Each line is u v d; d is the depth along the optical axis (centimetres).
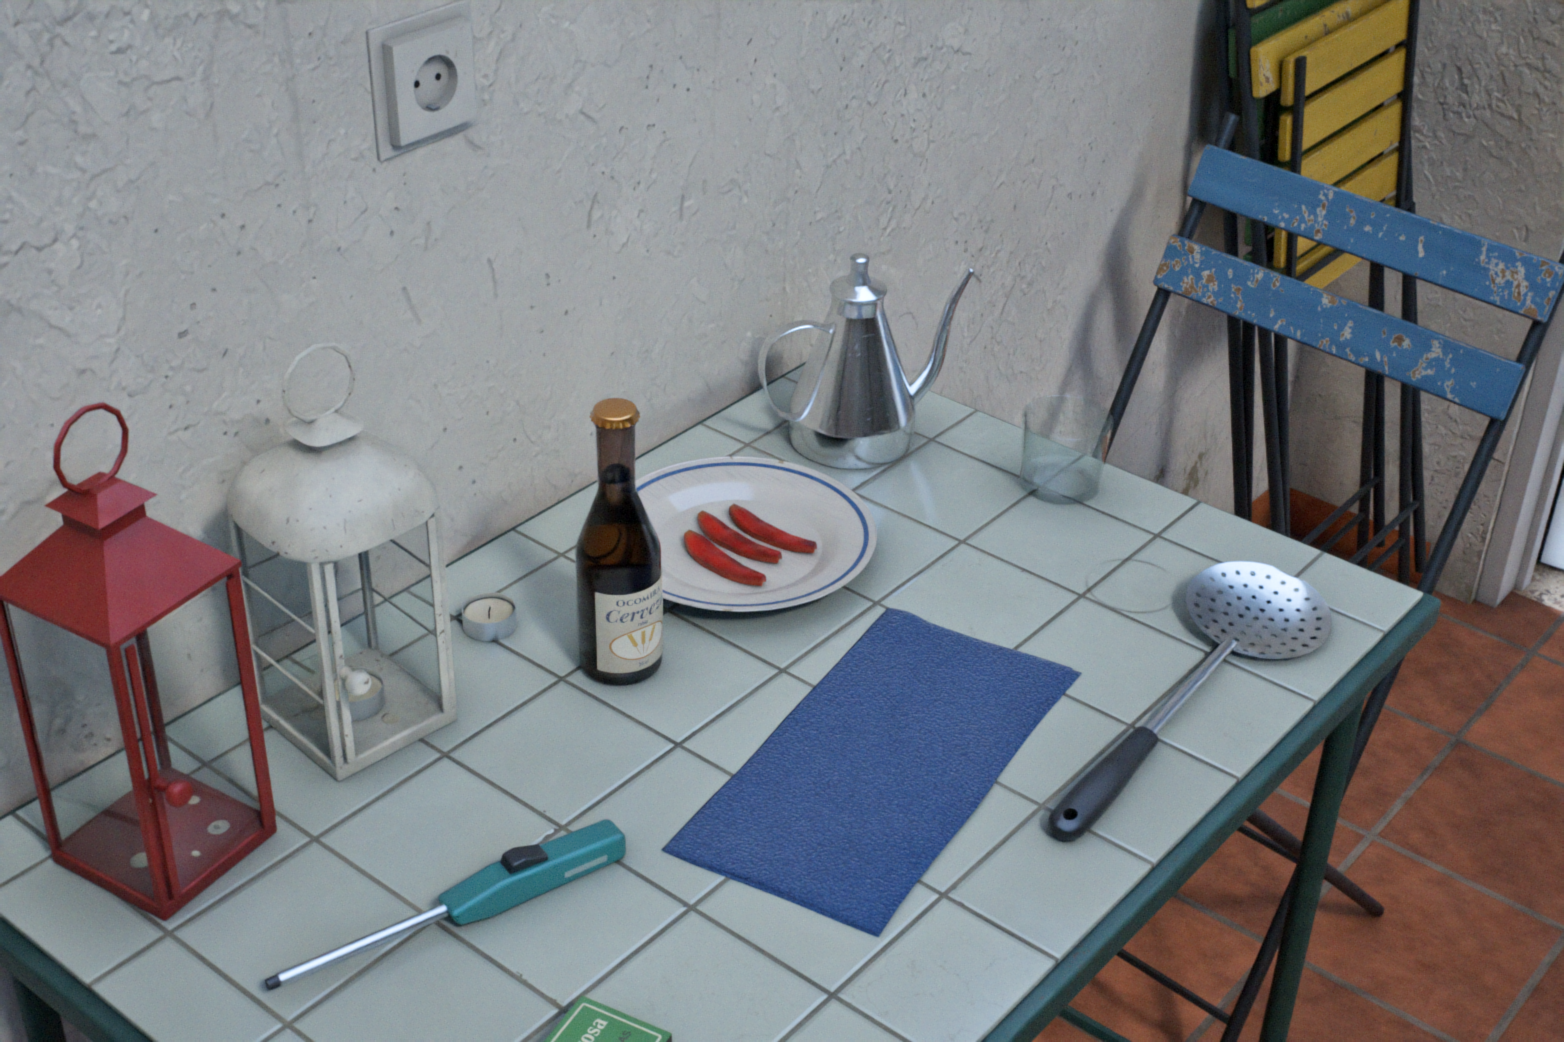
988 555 153.8
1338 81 234.8
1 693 126.7
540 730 134.9
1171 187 229.8
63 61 113.8
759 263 173.0
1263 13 220.1
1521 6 240.9
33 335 118.9
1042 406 224.8
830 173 176.3
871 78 175.8
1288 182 197.6
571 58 145.7
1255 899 229.5
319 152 130.7
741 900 122.0
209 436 132.2
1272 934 197.3
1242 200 200.5
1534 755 252.3
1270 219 198.7
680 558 151.4
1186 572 152.6
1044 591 150.0
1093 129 210.4
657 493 157.1
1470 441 269.1
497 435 154.6
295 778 130.2
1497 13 243.1
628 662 137.8
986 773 132.0
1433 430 272.0
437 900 121.3
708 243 166.4
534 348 154.2
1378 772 248.8
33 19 111.4
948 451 166.5
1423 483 265.6
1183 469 263.1
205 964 116.4
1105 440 210.3
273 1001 114.2
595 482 162.2
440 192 140.4
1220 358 259.2
